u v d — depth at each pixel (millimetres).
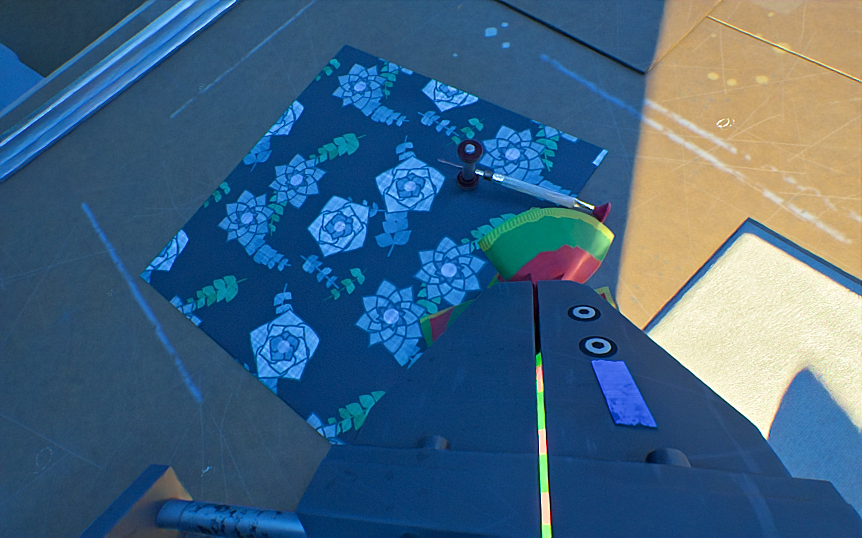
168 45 421
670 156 281
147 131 392
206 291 316
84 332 328
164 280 327
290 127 355
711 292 246
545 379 82
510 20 350
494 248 130
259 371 285
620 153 289
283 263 311
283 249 315
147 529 70
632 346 87
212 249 328
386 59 363
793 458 212
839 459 209
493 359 90
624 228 271
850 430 212
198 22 424
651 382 77
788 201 256
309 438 266
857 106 268
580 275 187
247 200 337
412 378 89
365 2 393
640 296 255
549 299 111
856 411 214
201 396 290
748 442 62
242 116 374
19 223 384
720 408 69
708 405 70
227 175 354
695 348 238
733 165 271
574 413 72
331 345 281
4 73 1189
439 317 266
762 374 227
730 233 257
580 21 331
